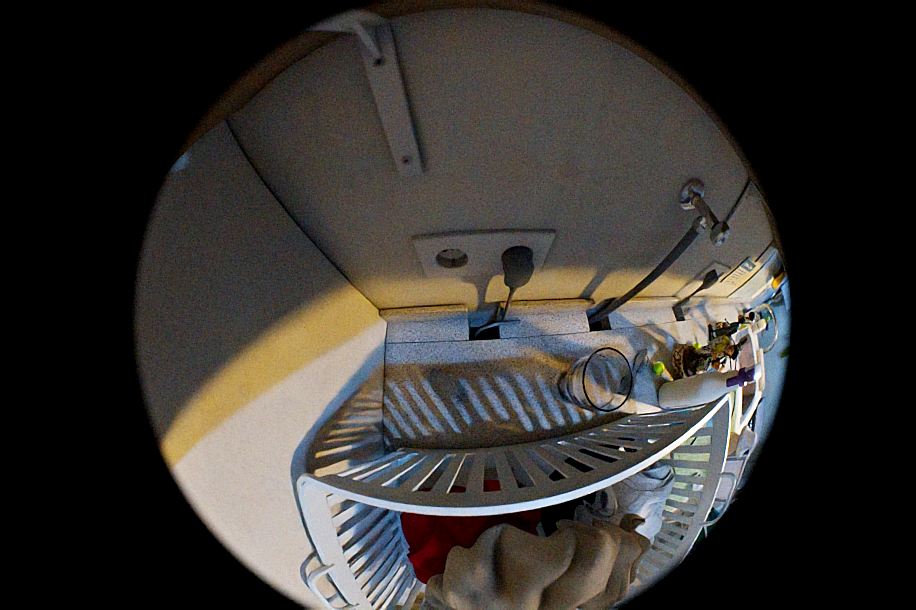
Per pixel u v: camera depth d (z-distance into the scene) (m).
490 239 0.210
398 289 0.320
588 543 0.074
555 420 0.317
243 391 0.090
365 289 0.313
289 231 0.150
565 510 0.221
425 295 0.343
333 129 0.084
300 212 0.151
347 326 0.272
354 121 0.084
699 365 0.251
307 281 0.188
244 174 0.070
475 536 0.149
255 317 0.115
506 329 0.391
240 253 0.092
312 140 0.086
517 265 0.217
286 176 0.106
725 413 0.074
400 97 0.071
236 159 0.052
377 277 0.283
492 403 0.342
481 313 0.423
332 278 0.237
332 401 0.215
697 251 0.173
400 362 0.383
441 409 0.345
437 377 0.354
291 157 0.092
